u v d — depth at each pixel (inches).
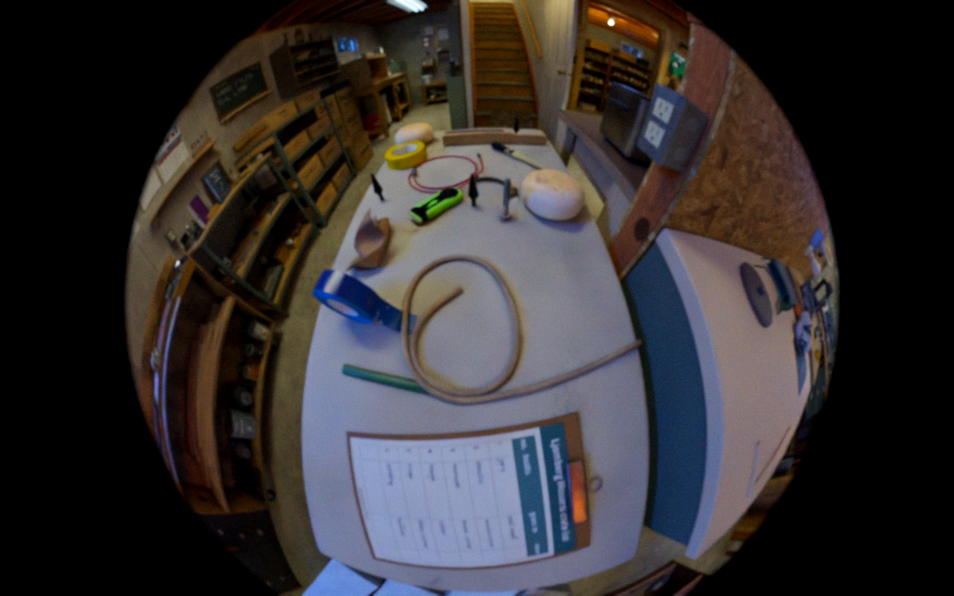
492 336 12.06
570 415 9.82
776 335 5.70
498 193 17.68
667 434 8.62
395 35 68.21
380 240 14.12
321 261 52.93
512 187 17.29
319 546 4.99
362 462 8.67
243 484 15.52
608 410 9.86
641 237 12.10
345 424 9.74
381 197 17.67
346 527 6.48
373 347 11.86
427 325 12.43
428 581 4.92
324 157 51.28
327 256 53.61
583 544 5.99
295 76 26.26
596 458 8.70
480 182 18.55
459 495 8.08
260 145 26.17
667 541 14.91
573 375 10.55
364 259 13.15
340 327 12.44
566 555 5.79
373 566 5.07
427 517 7.39
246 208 34.31
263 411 32.94
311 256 54.22
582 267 14.01
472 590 4.62
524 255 14.50
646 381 11.86
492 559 5.99
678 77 28.69
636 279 13.44
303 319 44.71
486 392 10.43
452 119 73.32
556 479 8.28
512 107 86.00
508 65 76.59
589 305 12.72
